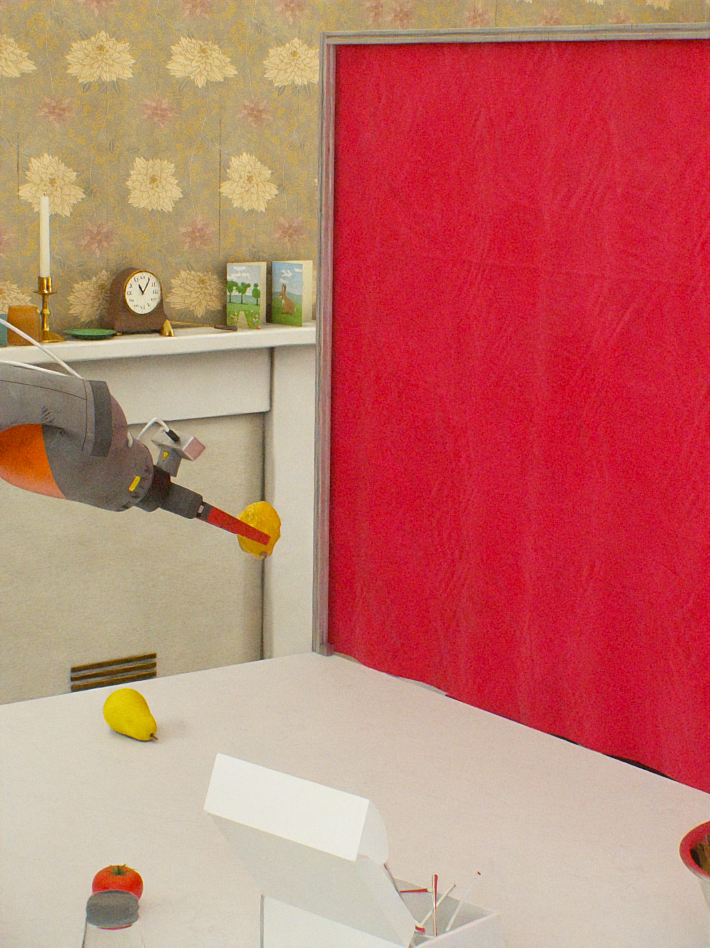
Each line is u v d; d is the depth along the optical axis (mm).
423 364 3336
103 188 4786
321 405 3513
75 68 4698
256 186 5039
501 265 3153
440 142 3253
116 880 2430
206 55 4901
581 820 2781
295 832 2160
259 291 4944
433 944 2213
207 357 4979
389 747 3079
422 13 5582
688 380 2874
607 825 2763
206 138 4934
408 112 3300
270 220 5078
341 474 3542
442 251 3275
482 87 3160
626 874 2590
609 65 2938
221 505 5100
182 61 4864
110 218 4809
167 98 4854
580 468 3062
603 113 2957
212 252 4991
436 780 2934
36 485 2668
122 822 2746
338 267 3490
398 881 2393
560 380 3072
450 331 3277
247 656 5214
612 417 2988
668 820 2786
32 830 2711
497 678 3254
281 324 5076
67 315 4778
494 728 3180
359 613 3532
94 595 4918
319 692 3357
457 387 3275
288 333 4975
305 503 5206
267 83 5015
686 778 2929
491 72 3135
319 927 2278
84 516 4870
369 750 3064
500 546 3218
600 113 2962
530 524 3157
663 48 2854
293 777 2177
